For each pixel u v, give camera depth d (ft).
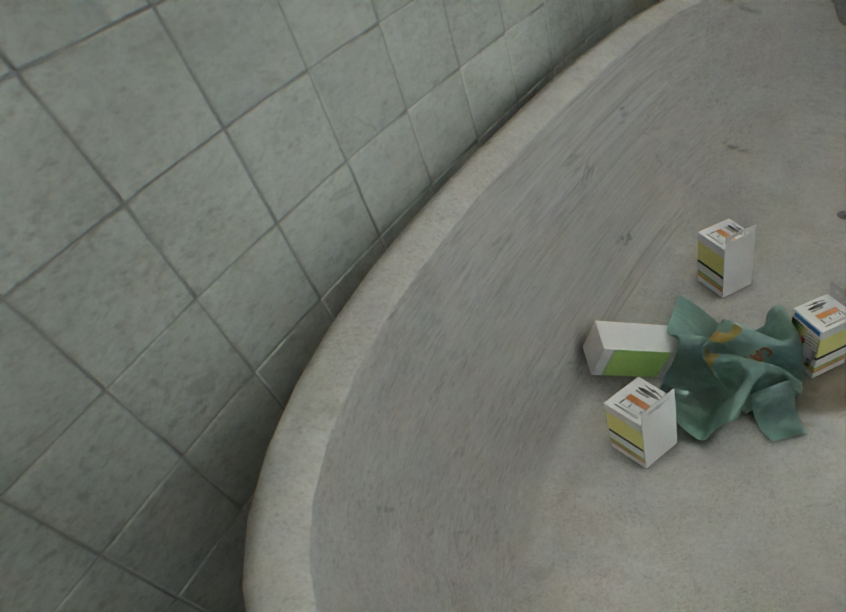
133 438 1.760
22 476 1.491
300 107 1.963
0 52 1.219
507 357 2.979
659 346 3.485
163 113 1.560
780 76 4.377
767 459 3.373
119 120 1.465
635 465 3.345
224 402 2.047
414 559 2.282
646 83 3.530
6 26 1.215
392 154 2.441
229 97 1.720
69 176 1.403
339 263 2.368
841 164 4.704
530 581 2.942
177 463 1.933
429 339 2.391
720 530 3.145
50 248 1.412
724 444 3.423
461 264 2.504
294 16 1.817
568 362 3.480
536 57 3.131
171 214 1.677
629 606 2.918
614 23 3.760
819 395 3.602
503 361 2.952
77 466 1.618
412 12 2.262
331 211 2.247
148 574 1.912
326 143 2.116
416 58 2.372
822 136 4.666
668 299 3.992
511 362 3.018
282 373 2.259
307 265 2.222
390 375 2.181
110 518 1.747
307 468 1.797
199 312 1.863
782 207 4.517
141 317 1.687
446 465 2.590
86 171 1.435
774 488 3.277
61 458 1.571
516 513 3.061
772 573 3.019
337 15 1.960
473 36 2.633
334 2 1.930
